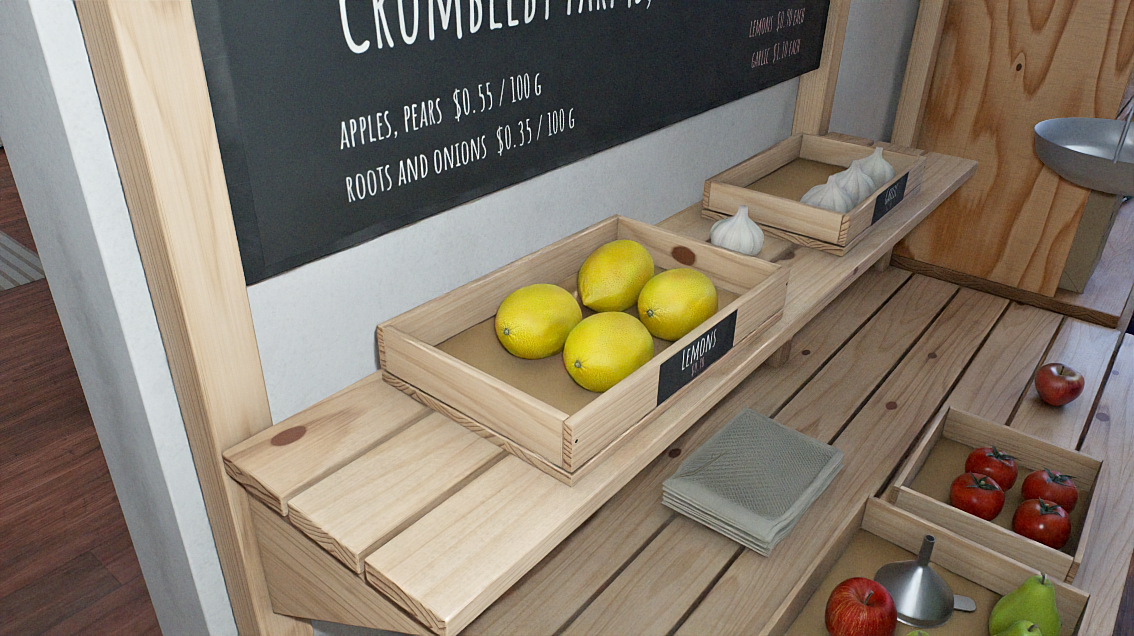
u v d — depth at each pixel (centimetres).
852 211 83.6
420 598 43.9
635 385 54.3
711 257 74.1
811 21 111.5
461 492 51.4
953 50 159.7
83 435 262.8
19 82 48.7
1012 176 161.3
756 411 131.5
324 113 54.6
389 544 47.4
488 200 77.6
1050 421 130.7
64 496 237.5
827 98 121.4
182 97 45.4
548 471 52.8
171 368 54.4
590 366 56.0
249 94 49.9
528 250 85.1
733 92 100.0
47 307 337.3
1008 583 96.0
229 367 53.4
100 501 235.9
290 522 54.3
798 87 122.2
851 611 86.7
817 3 111.2
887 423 129.3
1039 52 150.8
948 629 92.6
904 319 159.9
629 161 95.1
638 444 56.1
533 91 70.6
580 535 106.2
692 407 60.2
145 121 44.2
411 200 63.3
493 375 61.2
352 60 55.0
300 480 52.1
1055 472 109.7
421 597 44.0
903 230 92.7
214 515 60.0
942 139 167.1
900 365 144.8
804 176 103.0
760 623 94.3
